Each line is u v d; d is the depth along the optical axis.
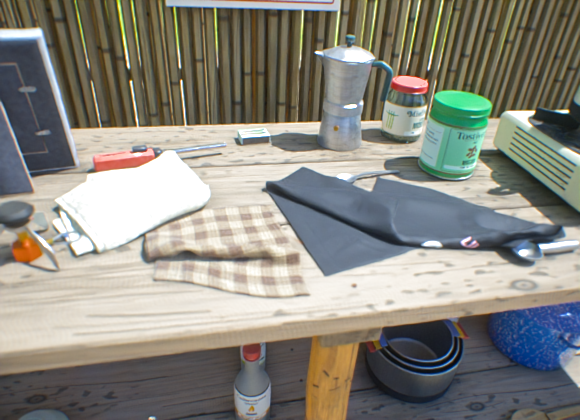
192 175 0.660
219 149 0.832
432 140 0.766
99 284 0.517
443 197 0.728
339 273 0.560
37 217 0.566
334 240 0.611
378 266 0.576
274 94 0.979
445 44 1.003
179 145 0.836
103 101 0.911
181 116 0.963
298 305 0.509
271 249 0.558
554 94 1.135
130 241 0.588
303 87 0.989
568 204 0.751
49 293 0.500
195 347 0.480
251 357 0.757
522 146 0.804
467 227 0.648
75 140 0.829
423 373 0.884
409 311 0.522
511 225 0.660
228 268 0.552
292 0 0.862
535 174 0.777
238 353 1.011
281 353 1.018
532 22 1.014
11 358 0.434
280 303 0.510
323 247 0.597
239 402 0.811
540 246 0.606
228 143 0.856
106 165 0.727
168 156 0.706
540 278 0.576
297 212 0.664
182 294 0.513
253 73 1.017
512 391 0.968
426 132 0.782
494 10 0.981
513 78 1.088
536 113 0.814
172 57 0.891
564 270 0.593
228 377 0.956
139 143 0.834
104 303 0.493
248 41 0.905
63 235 0.582
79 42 0.840
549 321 0.947
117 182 0.647
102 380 0.930
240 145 0.852
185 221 0.630
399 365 0.892
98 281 0.521
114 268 0.542
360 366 1.001
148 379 0.939
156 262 0.553
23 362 0.440
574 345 0.918
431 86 1.050
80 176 0.720
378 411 0.910
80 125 0.929
